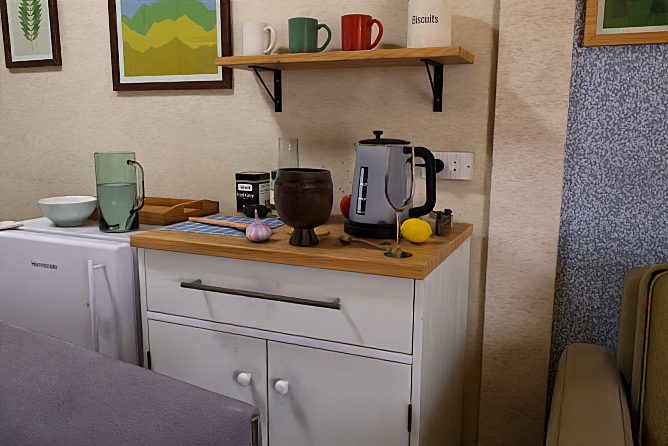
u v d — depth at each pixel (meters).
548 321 1.479
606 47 1.348
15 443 0.899
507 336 1.527
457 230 1.421
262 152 1.759
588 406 1.079
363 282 1.142
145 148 1.935
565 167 1.424
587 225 1.426
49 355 1.001
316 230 1.377
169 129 1.884
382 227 1.315
